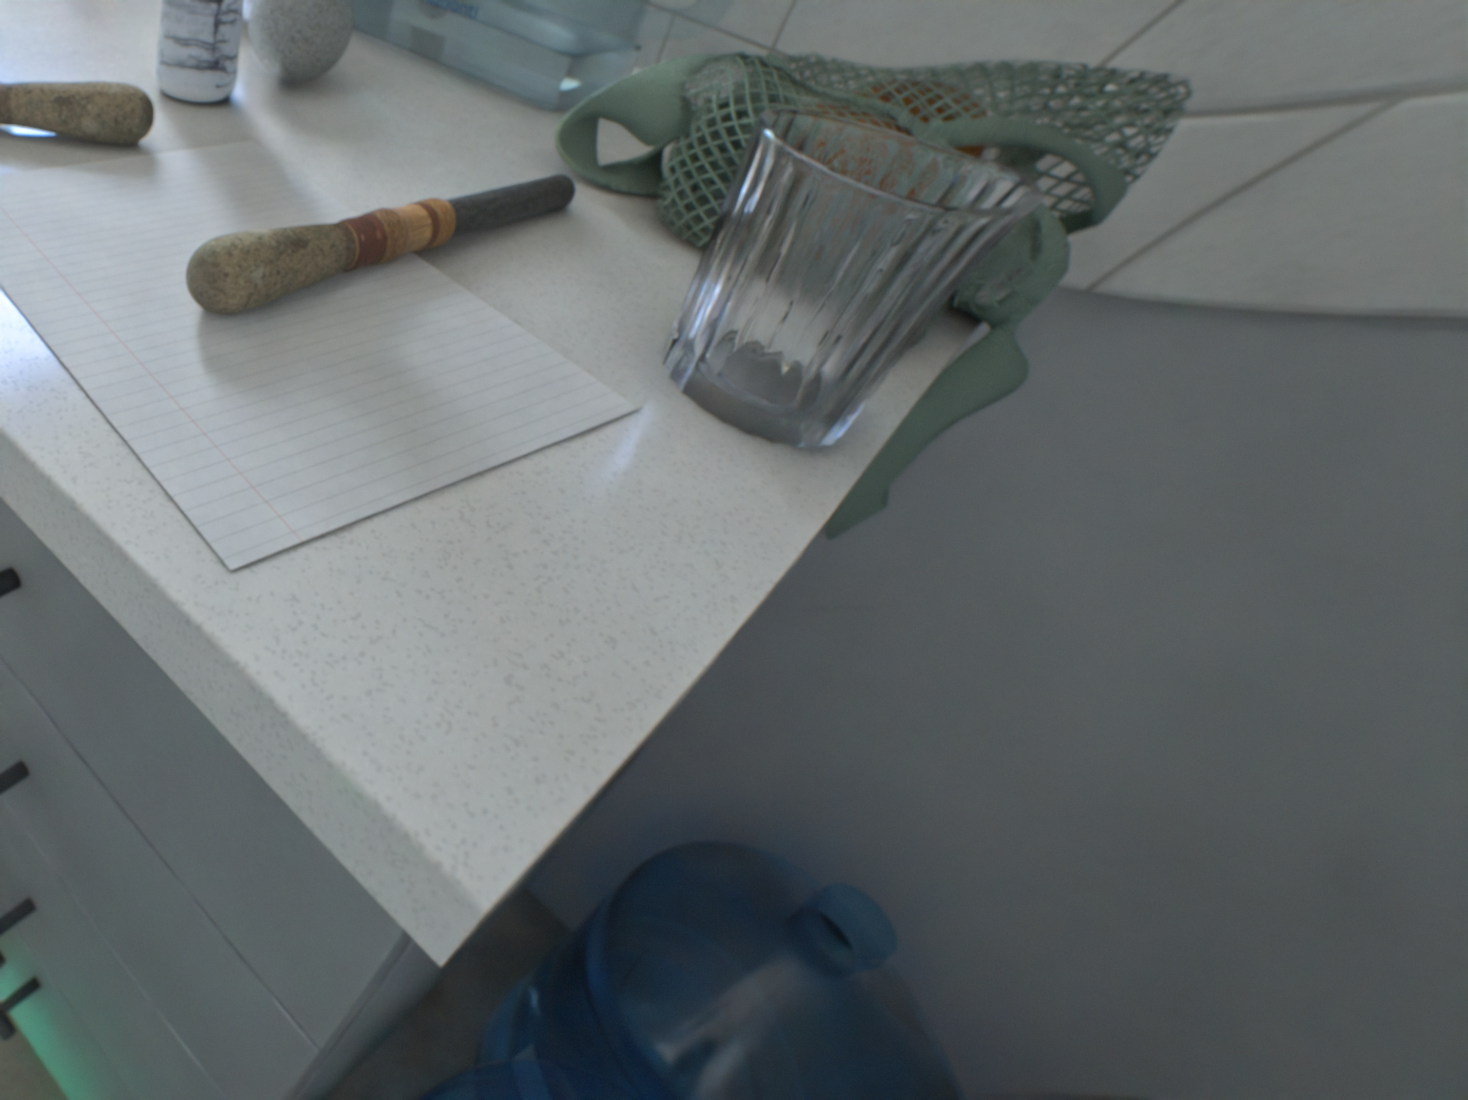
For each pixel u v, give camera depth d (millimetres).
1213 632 538
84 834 419
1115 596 551
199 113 459
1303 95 458
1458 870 549
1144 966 639
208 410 273
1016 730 614
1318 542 507
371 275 348
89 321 302
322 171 420
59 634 342
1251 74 461
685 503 265
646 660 218
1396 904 565
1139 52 471
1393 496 493
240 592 220
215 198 384
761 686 763
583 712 205
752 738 788
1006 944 684
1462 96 449
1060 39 480
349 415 279
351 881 242
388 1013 492
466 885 171
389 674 206
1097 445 527
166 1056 467
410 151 452
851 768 720
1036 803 626
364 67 548
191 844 321
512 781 189
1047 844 634
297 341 307
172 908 364
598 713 205
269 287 307
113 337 297
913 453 435
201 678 220
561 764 194
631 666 216
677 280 377
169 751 303
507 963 1043
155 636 231
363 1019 343
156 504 240
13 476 262
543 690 208
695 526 258
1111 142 403
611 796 948
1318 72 456
